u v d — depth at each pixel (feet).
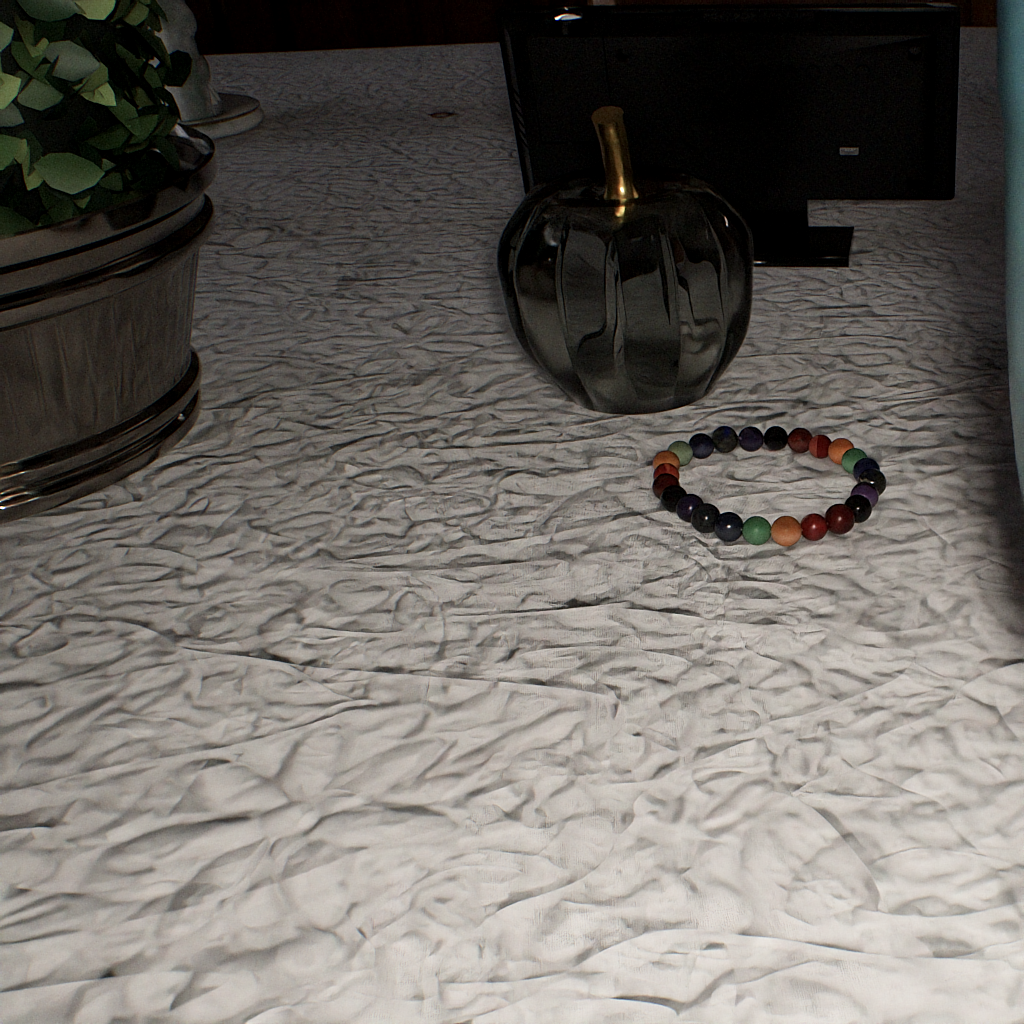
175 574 1.129
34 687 0.989
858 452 1.259
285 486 1.270
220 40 6.593
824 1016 0.713
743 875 0.807
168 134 1.416
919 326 1.621
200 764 0.907
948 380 1.473
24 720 0.954
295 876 0.812
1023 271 0.557
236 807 0.868
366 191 2.206
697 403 1.427
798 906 0.784
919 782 0.880
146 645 1.035
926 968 0.741
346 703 0.965
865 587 1.095
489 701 0.965
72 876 0.815
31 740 0.933
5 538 1.189
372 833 0.844
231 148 2.490
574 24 1.735
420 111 2.751
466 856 0.825
